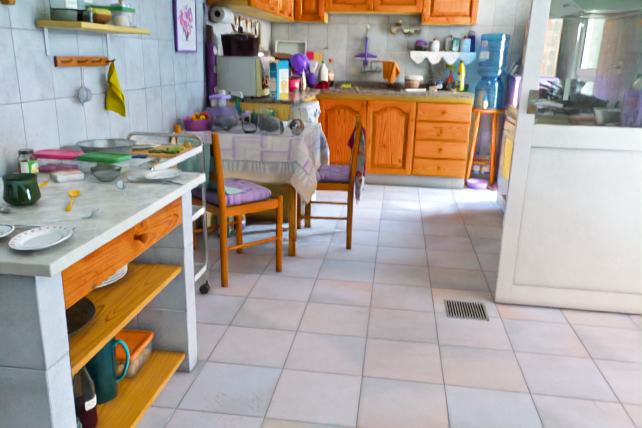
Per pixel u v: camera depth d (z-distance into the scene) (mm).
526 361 2351
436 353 2390
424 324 2646
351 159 3652
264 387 2115
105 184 1858
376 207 4668
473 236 3975
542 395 2118
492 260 3512
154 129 3117
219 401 2024
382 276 3207
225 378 2166
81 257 1278
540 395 2118
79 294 1376
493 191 5344
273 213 4199
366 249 3647
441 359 2344
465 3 5163
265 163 3298
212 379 2158
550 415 2002
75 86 2339
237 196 2944
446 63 5604
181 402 2014
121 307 1723
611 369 2313
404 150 5310
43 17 2110
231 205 2963
